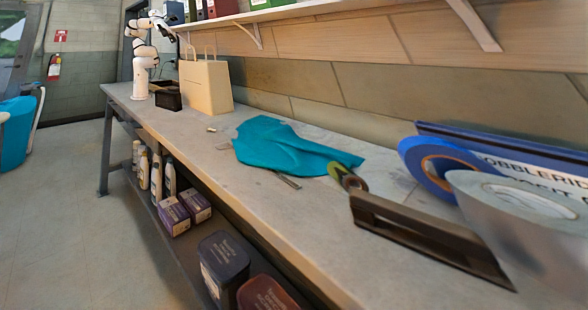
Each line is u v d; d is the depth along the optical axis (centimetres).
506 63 44.6
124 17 324.9
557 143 38.9
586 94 37.5
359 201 33.7
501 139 39.8
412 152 41.2
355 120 64.5
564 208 28.1
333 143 60.3
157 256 92.8
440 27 53.2
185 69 107.5
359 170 47.4
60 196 131.2
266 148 57.7
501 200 29.3
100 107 280.1
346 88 67.8
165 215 92.0
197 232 88.0
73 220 112.8
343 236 31.3
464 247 26.8
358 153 54.6
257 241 84.4
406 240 30.0
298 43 83.8
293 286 71.1
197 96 95.1
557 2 41.1
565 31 40.0
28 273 86.7
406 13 58.9
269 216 35.2
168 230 88.1
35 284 82.6
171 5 153.4
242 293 59.3
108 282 82.9
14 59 254.1
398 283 25.1
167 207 96.1
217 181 44.4
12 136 165.9
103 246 97.9
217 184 43.9
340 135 65.5
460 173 35.5
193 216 93.1
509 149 37.2
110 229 106.9
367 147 57.7
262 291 59.6
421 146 40.7
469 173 35.4
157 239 101.0
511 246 26.8
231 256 69.6
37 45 271.8
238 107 96.3
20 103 183.4
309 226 33.1
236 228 93.7
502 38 45.5
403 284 25.0
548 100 40.2
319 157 52.7
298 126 73.1
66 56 283.5
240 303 56.9
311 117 75.2
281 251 31.1
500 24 46.0
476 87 47.3
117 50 321.1
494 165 38.1
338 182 41.5
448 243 27.6
